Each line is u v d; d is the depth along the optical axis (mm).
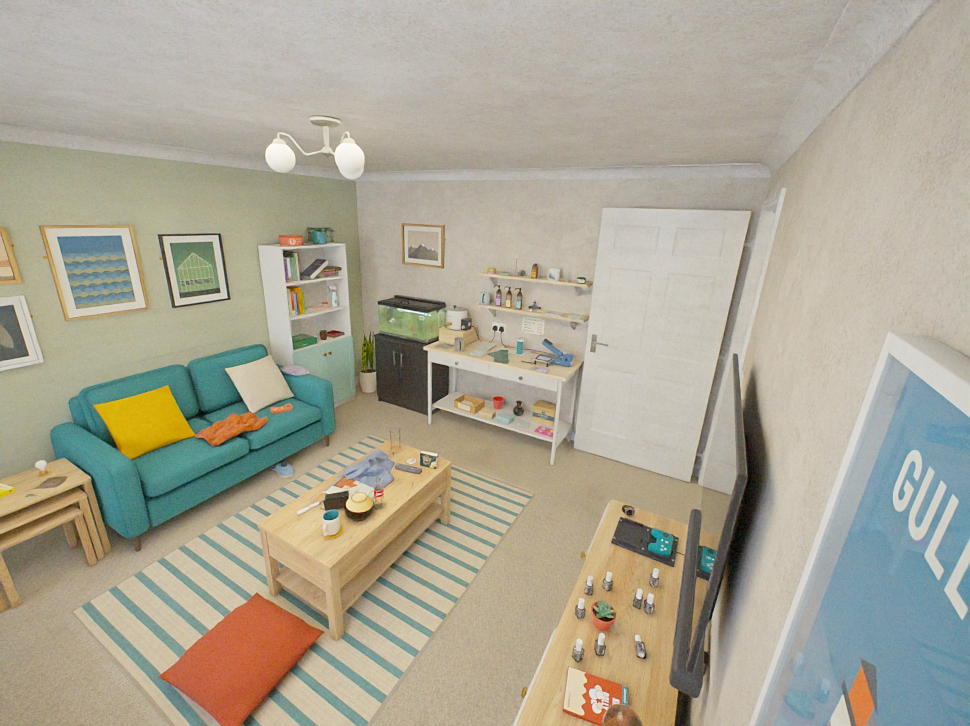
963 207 386
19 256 2343
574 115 1561
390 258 4343
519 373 3333
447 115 1634
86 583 2205
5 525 2006
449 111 1569
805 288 980
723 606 1165
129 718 1635
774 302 1414
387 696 1738
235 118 1833
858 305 605
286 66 1135
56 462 2376
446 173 3733
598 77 1133
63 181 2441
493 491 3053
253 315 3613
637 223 2952
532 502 2954
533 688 1324
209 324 3307
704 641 1227
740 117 1503
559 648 1450
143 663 1829
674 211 2819
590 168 3097
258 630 1819
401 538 2427
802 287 1016
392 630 2013
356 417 4077
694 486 3199
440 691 1766
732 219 2669
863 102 815
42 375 2516
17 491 2130
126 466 2230
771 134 1765
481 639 1988
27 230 2351
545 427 3607
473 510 2849
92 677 1771
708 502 1336
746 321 2790
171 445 2689
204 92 1428
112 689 1730
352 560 1948
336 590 1879
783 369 1035
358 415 4118
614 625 1540
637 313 3107
